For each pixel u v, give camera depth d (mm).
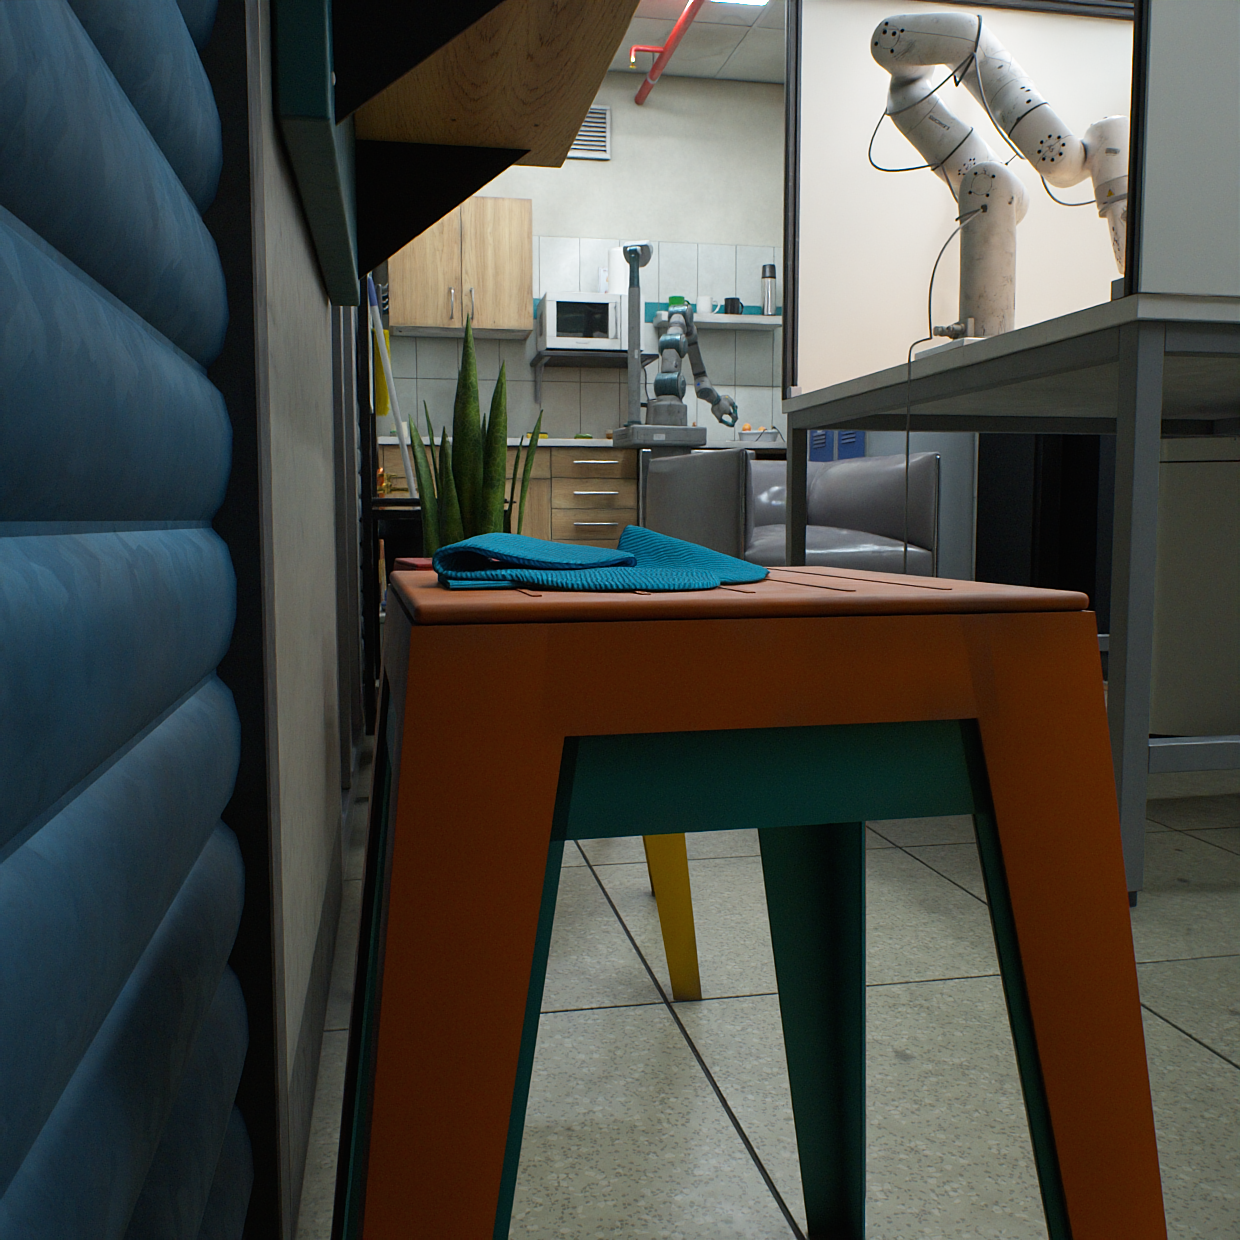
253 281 687
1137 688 1512
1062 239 2880
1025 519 3875
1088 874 476
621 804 436
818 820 453
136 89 491
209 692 655
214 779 604
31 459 320
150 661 453
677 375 4819
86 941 351
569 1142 959
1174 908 1534
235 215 682
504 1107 420
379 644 3732
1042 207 2862
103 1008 390
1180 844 1836
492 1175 418
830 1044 809
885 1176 909
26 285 311
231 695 700
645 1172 915
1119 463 1512
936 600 463
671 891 1244
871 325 2800
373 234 1436
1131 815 1527
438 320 5249
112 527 449
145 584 455
